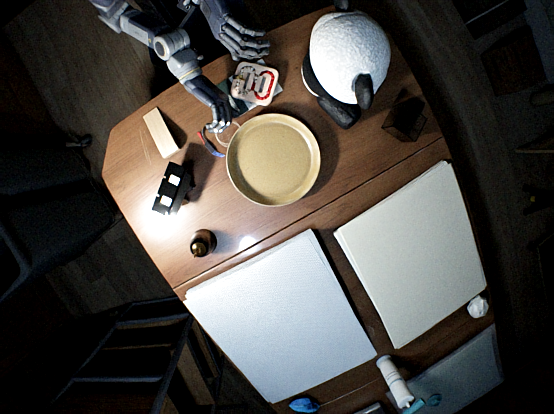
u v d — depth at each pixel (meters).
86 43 1.330
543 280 1.583
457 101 1.453
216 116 0.626
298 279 0.763
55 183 1.064
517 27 1.359
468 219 0.769
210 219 0.776
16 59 1.276
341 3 0.430
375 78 0.470
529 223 1.616
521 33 1.367
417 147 0.754
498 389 1.598
